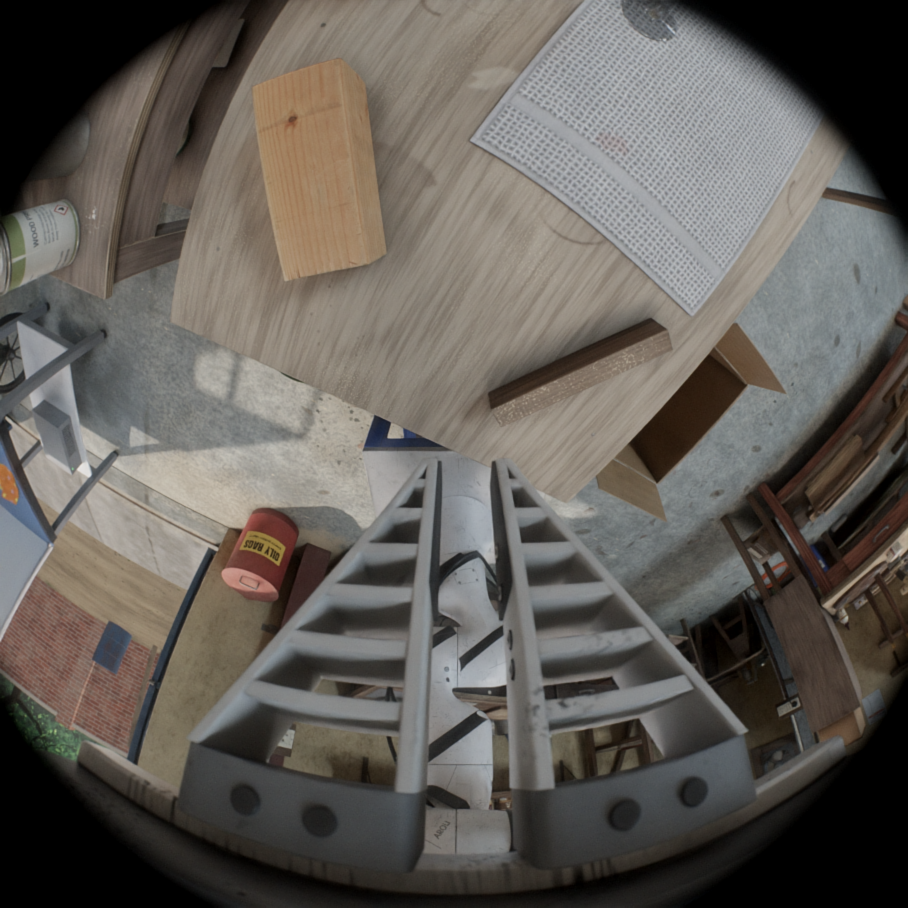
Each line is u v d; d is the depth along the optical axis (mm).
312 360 434
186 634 1310
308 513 1744
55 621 3586
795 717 1381
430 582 62
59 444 1057
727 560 2077
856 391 1124
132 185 253
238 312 386
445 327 407
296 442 1458
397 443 722
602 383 446
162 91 177
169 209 800
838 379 1104
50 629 3406
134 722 3398
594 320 393
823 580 1012
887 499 1428
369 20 167
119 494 1746
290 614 1540
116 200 237
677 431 1153
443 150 277
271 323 399
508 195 307
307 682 57
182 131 266
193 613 1406
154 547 2124
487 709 1468
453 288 377
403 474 735
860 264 711
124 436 1443
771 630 2292
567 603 58
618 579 2128
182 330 1109
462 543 689
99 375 1198
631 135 243
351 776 1228
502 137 263
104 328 1051
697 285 344
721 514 1738
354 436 1434
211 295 368
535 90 224
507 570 64
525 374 444
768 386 788
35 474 1707
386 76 218
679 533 1834
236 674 1328
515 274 364
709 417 1024
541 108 238
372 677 58
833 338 978
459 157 282
